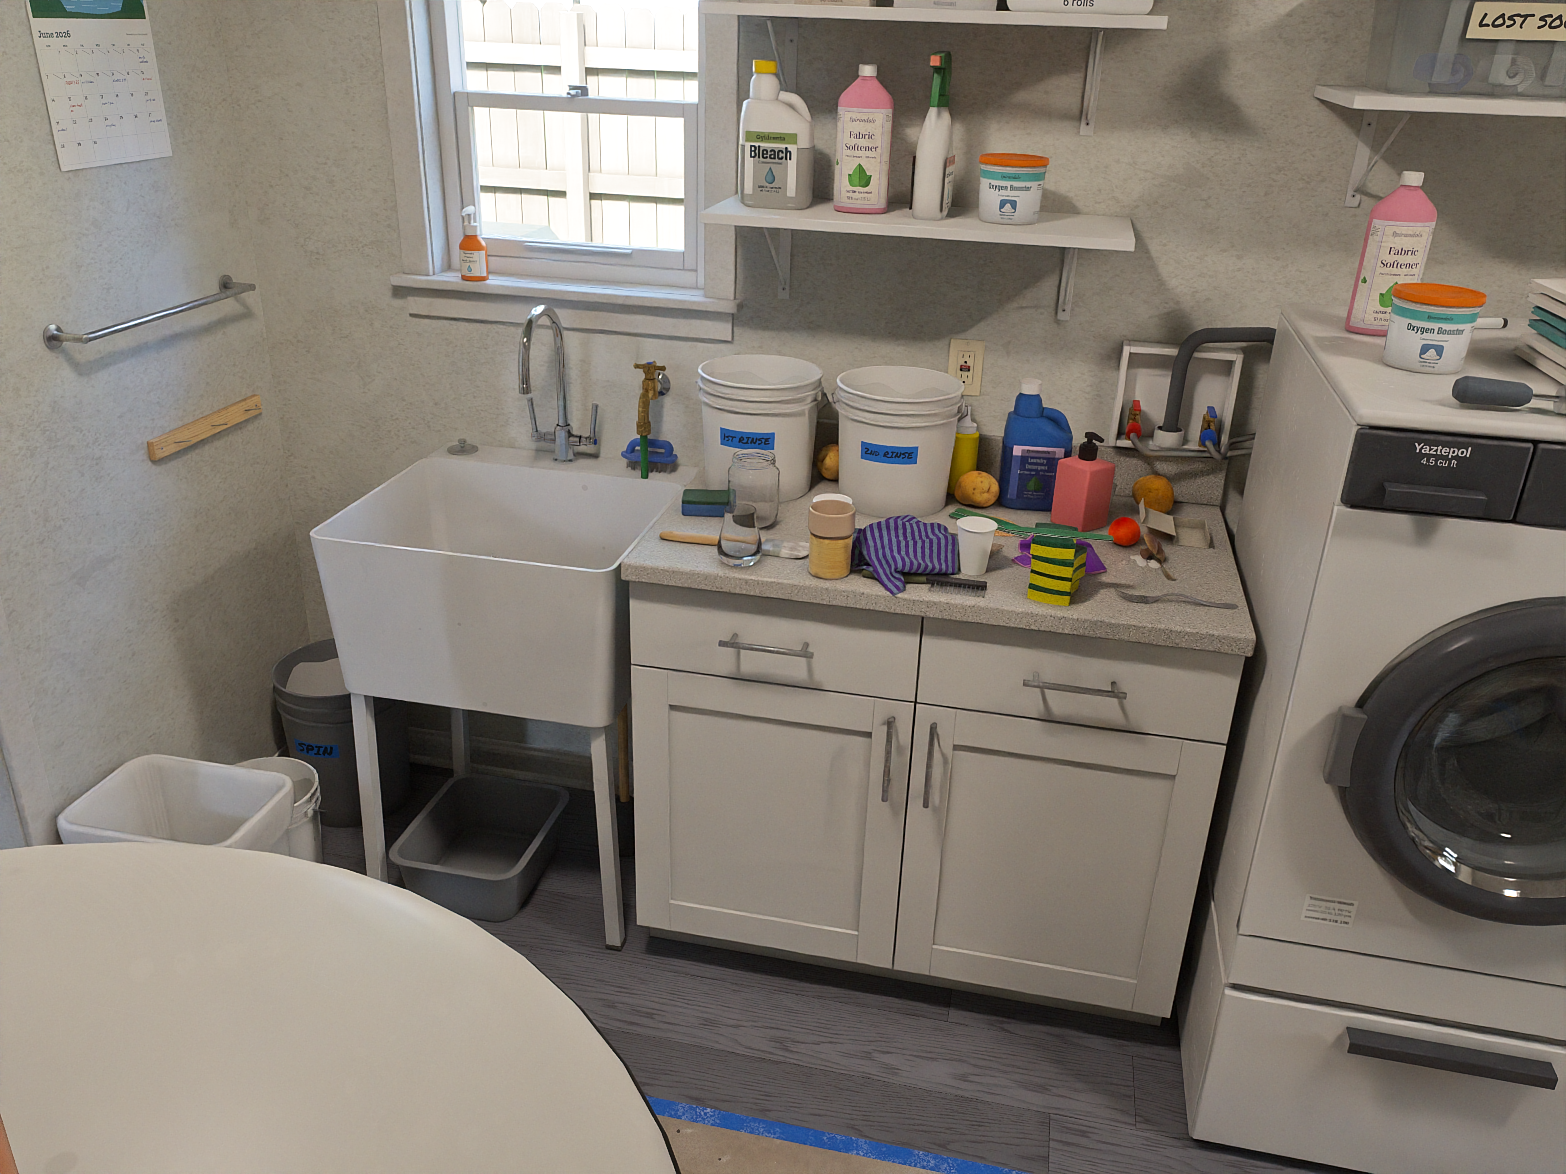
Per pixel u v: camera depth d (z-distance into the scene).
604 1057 0.434
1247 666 2.176
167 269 2.507
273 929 0.466
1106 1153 2.183
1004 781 2.221
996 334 2.491
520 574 2.250
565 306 2.648
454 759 3.025
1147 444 2.463
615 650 2.323
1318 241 2.298
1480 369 1.849
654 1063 2.335
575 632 2.283
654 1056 2.350
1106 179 2.333
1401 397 1.694
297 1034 0.419
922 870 2.327
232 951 0.454
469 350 2.752
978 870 2.310
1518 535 1.654
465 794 2.939
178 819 2.572
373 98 2.570
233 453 2.779
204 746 2.802
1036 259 2.417
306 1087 0.398
